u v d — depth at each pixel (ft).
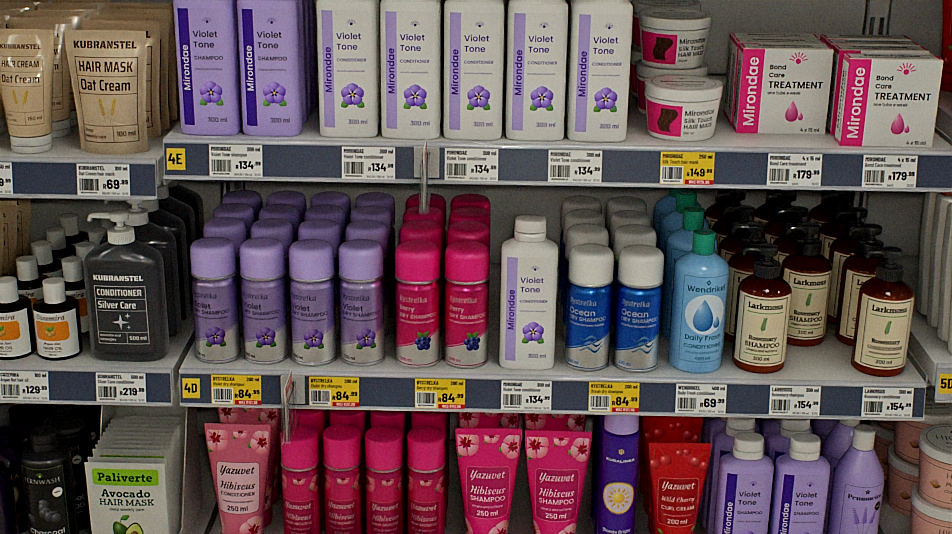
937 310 5.474
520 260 5.111
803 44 5.060
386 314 5.529
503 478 5.564
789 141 4.986
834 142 4.979
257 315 5.221
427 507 5.571
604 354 5.268
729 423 5.647
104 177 4.955
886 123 4.894
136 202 5.364
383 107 4.932
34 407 6.167
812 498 5.506
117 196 4.967
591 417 6.702
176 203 5.748
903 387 5.183
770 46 5.015
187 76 4.900
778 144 4.943
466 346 5.245
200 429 6.776
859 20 5.992
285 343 5.320
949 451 5.413
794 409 5.207
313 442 5.506
